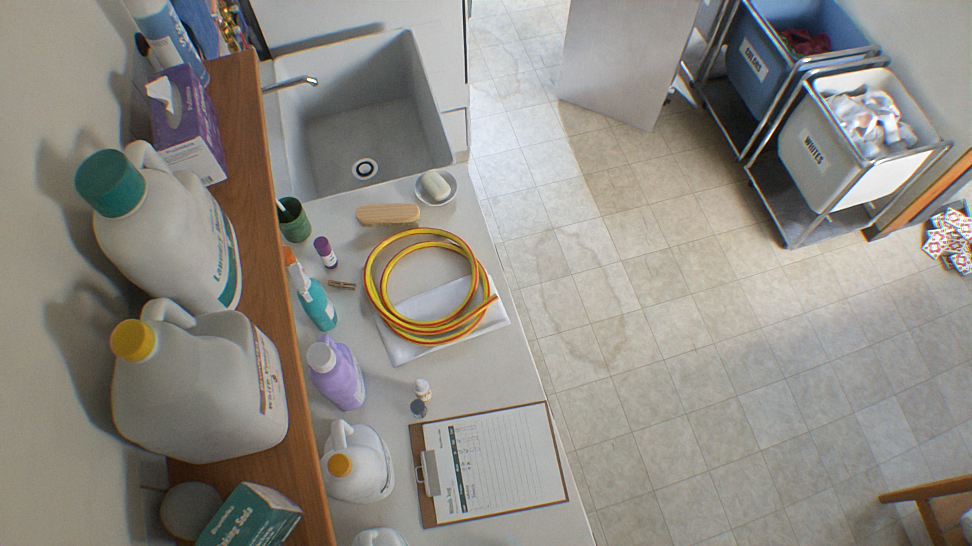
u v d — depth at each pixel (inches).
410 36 73.73
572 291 94.98
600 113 108.78
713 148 107.36
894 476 80.96
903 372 88.10
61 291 22.67
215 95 38.41
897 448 82.80
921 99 78.73
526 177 104.54
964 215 101.23
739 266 96.71
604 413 86.42
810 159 83.67
